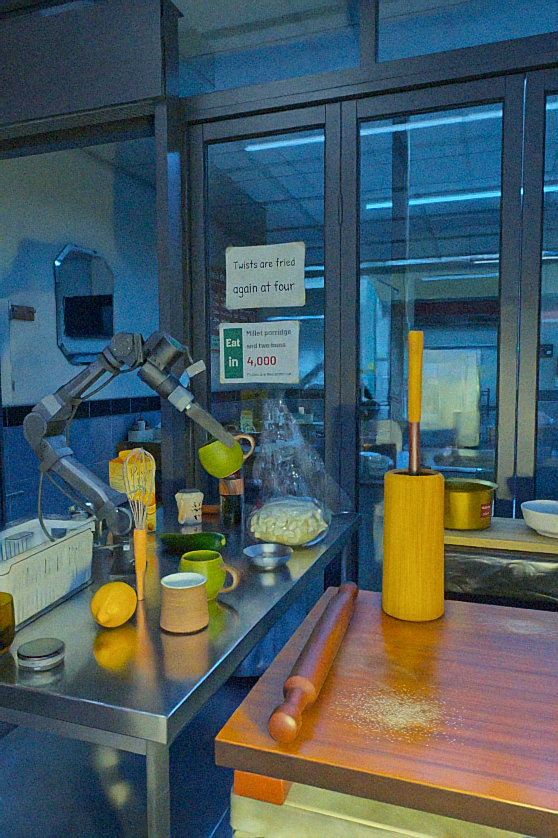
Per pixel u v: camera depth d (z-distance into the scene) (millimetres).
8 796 1164
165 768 838
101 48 2060
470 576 1278
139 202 4721
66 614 1127
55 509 3875
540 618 1074
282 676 874
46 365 3782
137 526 1193
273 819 715
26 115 2182
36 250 3679
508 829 620
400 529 1058
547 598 1228
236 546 1563
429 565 1055
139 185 4716
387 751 700
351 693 827
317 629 926
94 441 4238
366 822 687
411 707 791
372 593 1200
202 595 1058
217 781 1204
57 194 3844
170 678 889
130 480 1648
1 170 3408
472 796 630
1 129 2273
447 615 1090
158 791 834
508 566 1248
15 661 944
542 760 682
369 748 706
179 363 2147
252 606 1161
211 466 1318
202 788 1184
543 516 1290
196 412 1276
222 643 1003
